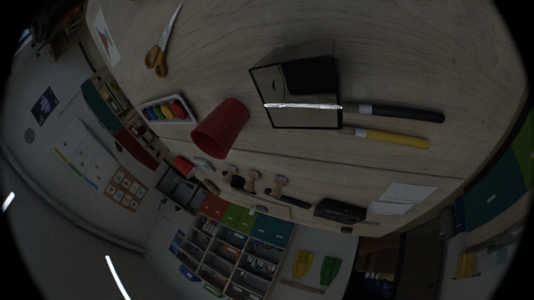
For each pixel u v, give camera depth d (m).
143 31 0.188
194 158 0.604
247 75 0.220
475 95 0.062
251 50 0.184
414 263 1.201
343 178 0.334
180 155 0.690
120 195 2.561
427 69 0.098
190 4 0.139
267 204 0.696
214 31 0.172
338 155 0.282
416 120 0.153
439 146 0.152
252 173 0.464
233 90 0.254
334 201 0.433
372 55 0.128
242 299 1.812
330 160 0.303
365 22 0.103
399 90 0.140
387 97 0.156
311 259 2.190
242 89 0.246
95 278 0.693
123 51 0.246
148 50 0.229
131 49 0.235
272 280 1.853
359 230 0.582
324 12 0.114
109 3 0.113
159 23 0.171
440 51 0.071
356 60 0.142
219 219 2.812
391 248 3.327
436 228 1.085
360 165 0.278
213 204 3.085
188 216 3.475
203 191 3.547
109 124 1.022
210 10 0.145
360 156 0.259
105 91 1.852
